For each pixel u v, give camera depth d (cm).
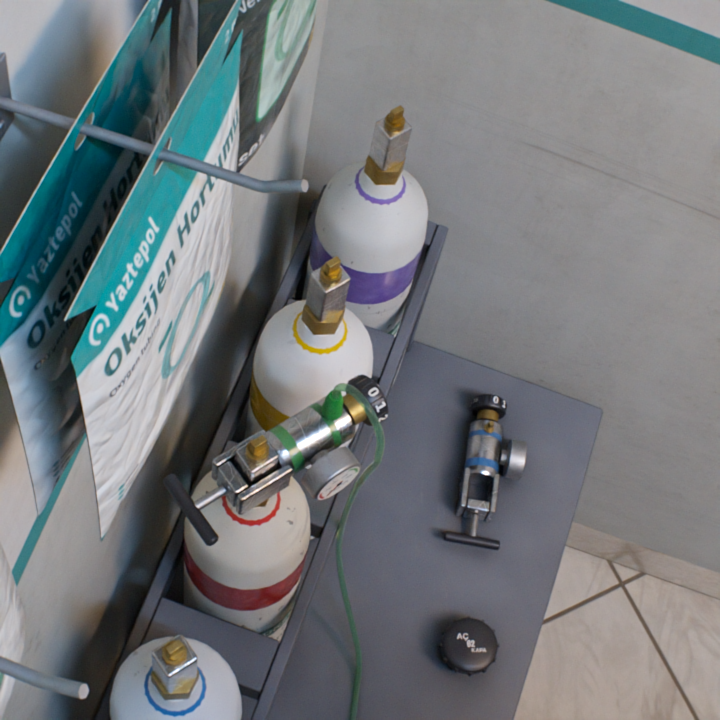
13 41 51.3
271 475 96.9
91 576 106.0
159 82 56.9
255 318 147.8
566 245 138.9
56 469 62.0
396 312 131.1
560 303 148.0
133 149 50.6
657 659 192.6
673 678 191.6
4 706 57.3
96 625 115.6
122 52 52.1
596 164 126.7
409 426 149.5
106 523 63.2
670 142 120.6
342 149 137.9
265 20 64.6
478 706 135.6
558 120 123.4
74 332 55.6
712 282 135.6
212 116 54.9
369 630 138.1
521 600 141.5
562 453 150.1
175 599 137.1
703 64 111.0
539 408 152.4
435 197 139.5
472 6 114.7
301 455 97.8
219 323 125.3
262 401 115.5
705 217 127.6
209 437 144.9
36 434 57.8
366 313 128.1
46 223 50.5
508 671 137.7
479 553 143.5
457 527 144.6
